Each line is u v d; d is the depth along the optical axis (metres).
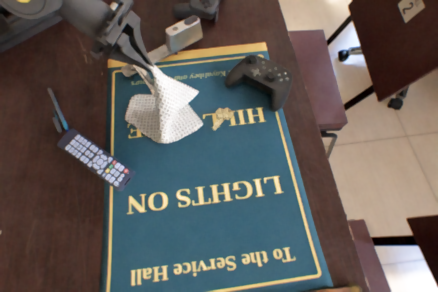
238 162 0.537
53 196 0.512
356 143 1.355
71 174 0.529
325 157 0.542
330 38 0.982
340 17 1.687
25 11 0.287
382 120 1.405
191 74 0.619
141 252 0.472
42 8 0.288
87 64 0.633
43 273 0.461
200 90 0.603
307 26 1.659
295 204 0.504
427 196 1.252
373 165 1.310
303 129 0.566
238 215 0.497
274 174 0.527
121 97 0.596
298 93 0.600
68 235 0.485
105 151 0.519
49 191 0.516
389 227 1.198
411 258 1.150
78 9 0.347
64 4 0.341
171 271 0.458
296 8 1.718
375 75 0.771
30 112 0.583
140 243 0.478
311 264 0.460
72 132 0.540
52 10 0.307
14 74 0.621
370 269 0.699
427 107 1.435
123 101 0.592
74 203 0.507
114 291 0.445
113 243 0.478
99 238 0.482
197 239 0.480
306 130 0.565
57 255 0.472
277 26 0.677
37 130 0.566
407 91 1.474
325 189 0.516
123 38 0.359
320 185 0.519
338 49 1.588
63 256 0.471
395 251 1.160
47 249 0.476
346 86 1.488
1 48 0.638
